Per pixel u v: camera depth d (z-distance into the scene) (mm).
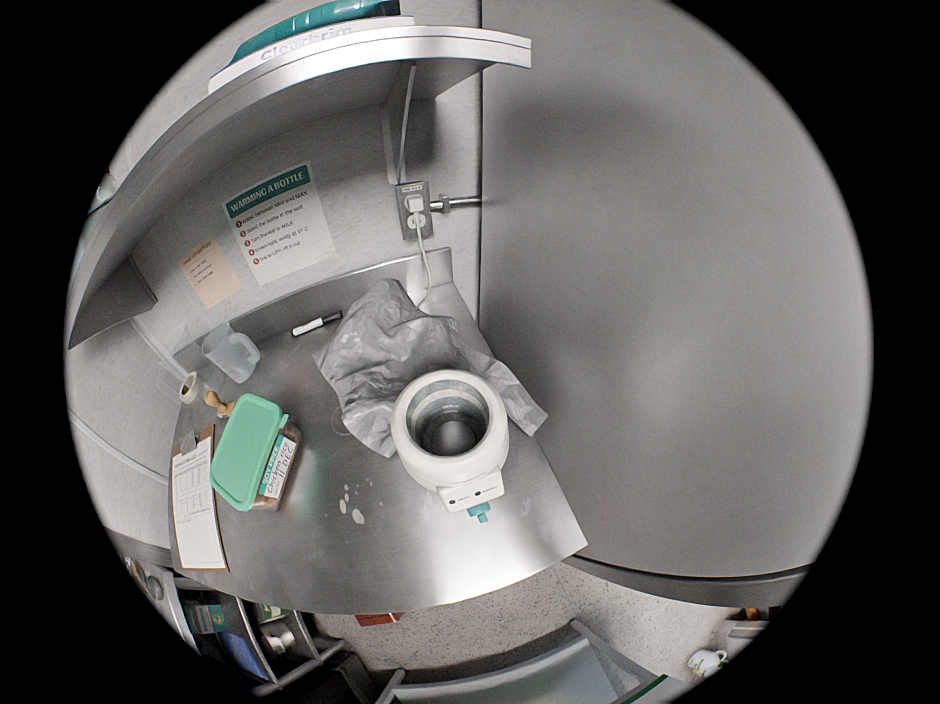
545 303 315
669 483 153
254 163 199
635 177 119
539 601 641
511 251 360
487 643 498
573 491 358
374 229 407
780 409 51
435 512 255
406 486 276
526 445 311
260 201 256
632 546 202
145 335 212
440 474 182
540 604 629
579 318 254
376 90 146
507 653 447
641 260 149
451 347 380
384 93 166
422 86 163
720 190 62
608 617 501
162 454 203
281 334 458
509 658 423
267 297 401
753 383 74
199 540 132
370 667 327
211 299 318
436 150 326
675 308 132
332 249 399
